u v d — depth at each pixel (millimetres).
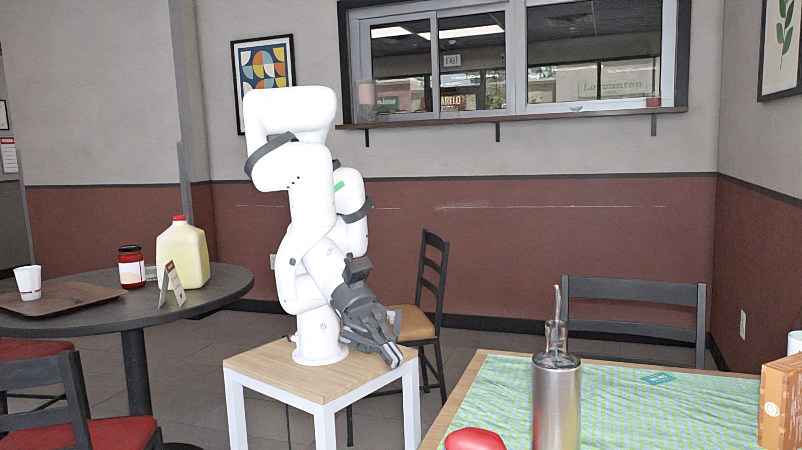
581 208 3271
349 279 942
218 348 3470
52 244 4464
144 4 3803
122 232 4185
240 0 3846
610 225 3229
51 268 4509
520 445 878
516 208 3403
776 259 1932
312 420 2507
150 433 1574
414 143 3566
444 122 3304
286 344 1320
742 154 2439
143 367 2047
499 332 3555
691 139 3019
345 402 1082
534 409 732
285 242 1038
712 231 3050
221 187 4138
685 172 3053
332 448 1060
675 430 903
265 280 4127
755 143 2228
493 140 3389
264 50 3826
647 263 3191
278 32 3782
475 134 3422
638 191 3150
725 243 2760
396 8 3505
